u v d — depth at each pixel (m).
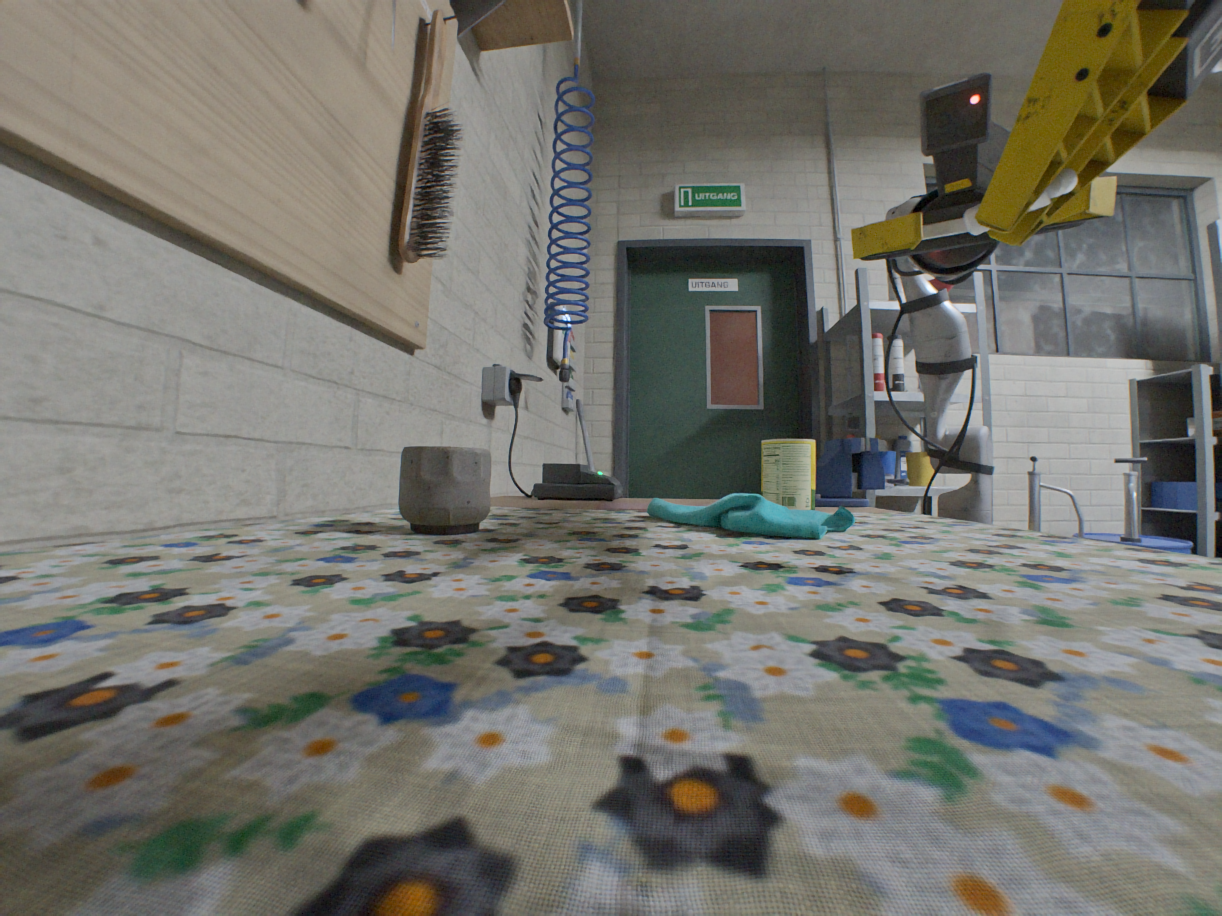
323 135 0.400
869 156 1.913
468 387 0.833
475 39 0.761
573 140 1.677
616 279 2.032
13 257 0.200
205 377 0.318
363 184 0.468
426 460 0.325
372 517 0.446
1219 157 1.706
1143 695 0.080
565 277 1.108
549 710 0.086
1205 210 1.757
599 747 0.074
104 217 0.241
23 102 0.186
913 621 0.137
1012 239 0.152
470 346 0.834
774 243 1.942
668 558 0.263
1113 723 0.071
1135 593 0.155
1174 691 0.080
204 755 0.062
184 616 0.124
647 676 0.104
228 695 0.081
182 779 0.057
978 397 1.441
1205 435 1.430
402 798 0.058
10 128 0.183
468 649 0.117
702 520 0.418
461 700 0.089
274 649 0.106
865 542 0.317
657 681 0.101
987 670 0.097
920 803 0.056
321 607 0.144
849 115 1.930
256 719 0.074
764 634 0.132
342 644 0.113
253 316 0.360
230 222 0.312
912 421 1.858
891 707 0.084
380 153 0.493
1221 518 1.415
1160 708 0.074
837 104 1.938
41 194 0.209
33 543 0.213
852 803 0.058
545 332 1.368
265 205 0.343
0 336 0.197
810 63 1.913
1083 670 0.093
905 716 0.080
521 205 1.089
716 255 2.071
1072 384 1.772
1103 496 1.739
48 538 0.220
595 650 0.120
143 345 0.270
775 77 1.978
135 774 0.056
